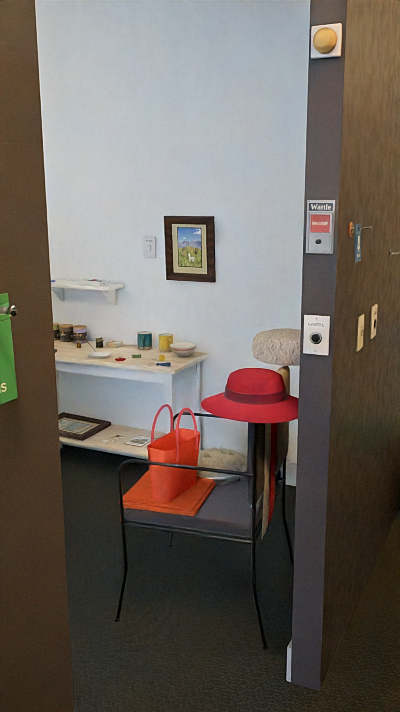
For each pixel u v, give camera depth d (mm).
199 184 3776
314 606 2248
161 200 3894
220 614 2724
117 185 3993
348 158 1993
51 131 4105
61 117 4056
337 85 1879
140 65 3777
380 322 2673
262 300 3762
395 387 3148
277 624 2660
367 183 2244
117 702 2261
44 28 3980
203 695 2290
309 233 1988
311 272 2018
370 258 2395
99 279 4180
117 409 4326
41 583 845
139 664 2440
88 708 2236
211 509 2588
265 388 2243
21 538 801
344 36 1845
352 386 2328
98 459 4297
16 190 738
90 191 4078
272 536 3333
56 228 4235
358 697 2279
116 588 2905
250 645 2539
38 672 857
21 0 718
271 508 2690
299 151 3508
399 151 2691
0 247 724
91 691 2311
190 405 4094
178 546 3244
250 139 3602
